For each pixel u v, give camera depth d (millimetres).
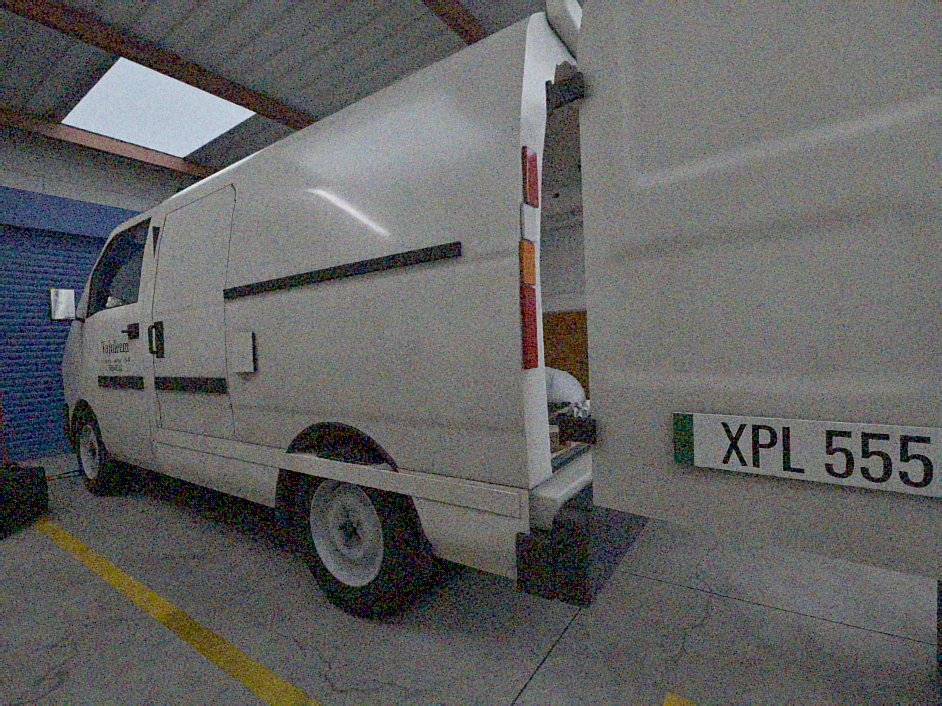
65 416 3621
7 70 3432
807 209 789
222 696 1277
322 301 1612
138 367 2574
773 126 828
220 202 2140
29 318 4559
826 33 768
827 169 767
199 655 1459
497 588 1805
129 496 3193
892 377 728
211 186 2235
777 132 824
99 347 2930
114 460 3113
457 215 1287
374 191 1501
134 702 1261
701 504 931
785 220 813
